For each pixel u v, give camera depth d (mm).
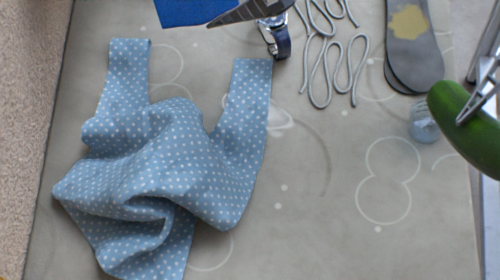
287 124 909
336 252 829
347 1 993
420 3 978
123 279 830
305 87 933
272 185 873
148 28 992
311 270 821
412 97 917
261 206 861
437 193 855
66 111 939
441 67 925
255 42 970
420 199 853
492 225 1522
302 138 899
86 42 988
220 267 829
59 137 921
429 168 870
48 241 857
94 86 954
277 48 914
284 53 927
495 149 581
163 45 977
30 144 870
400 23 958
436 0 984
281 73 945
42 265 844
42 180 895
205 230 851
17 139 829
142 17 1001
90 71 965
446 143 884
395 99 917
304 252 831
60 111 939
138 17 1002
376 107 913
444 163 872
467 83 1843
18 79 830
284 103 924
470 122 622
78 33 995
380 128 899
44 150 919
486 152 589
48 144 919
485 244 1504
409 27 955
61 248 852
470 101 615
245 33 978
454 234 830
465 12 1945
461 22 1931
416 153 880
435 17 971
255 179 878
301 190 867
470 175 1726
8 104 802
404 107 911
